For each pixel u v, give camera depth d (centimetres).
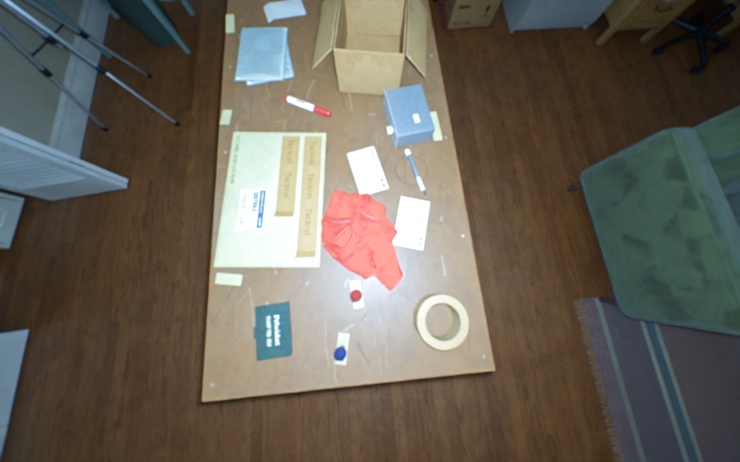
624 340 134.8
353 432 122.7
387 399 126.4
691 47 184.1
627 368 131.6
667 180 99.8
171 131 159.3
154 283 137.3
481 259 144.1
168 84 167.5
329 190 61.2
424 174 62.8
